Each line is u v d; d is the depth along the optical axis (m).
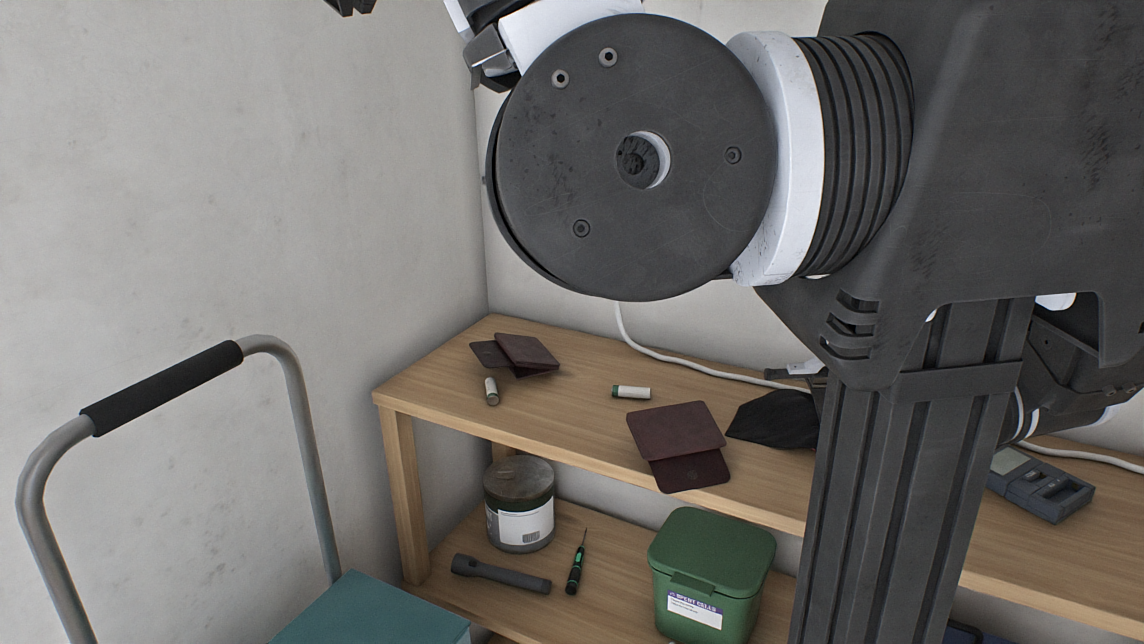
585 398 0.963
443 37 1.006
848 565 0.398
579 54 0.254
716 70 0.261
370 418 1.028
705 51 0.260
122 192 0.668
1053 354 0.455
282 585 0.941
